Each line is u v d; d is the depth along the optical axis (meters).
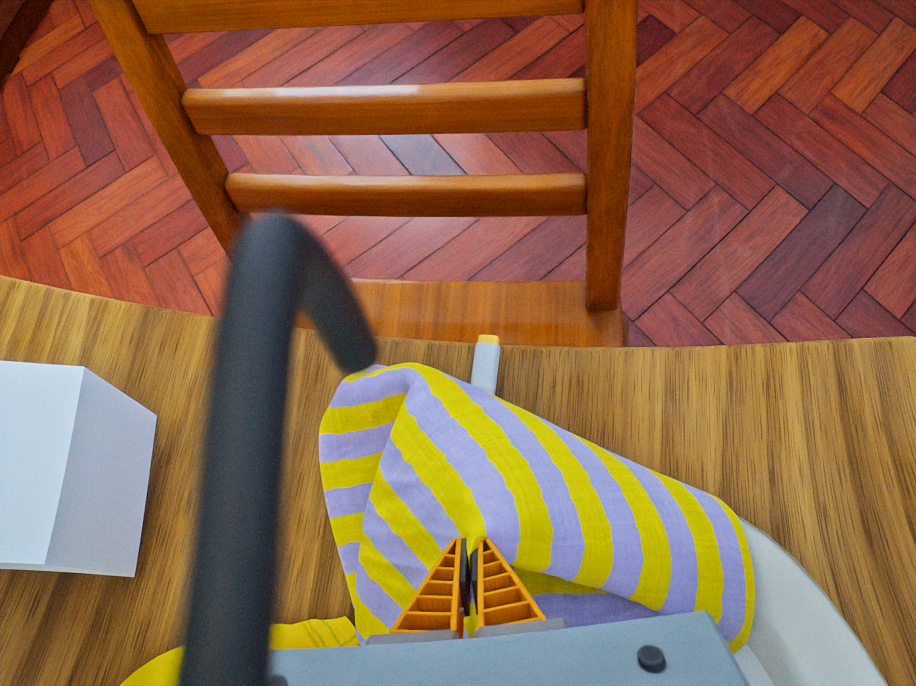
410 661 0.140
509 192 0.562
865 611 0.255
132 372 0.397
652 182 1.222
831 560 0.267
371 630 0.264
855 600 0.257
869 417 0.300
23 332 0.425
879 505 0.276
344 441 0.348
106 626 0.299
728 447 0.309
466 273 1.179
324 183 0.595
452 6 0.455
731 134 1.249
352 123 0.535
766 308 1.020
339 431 0.350
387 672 0.137
